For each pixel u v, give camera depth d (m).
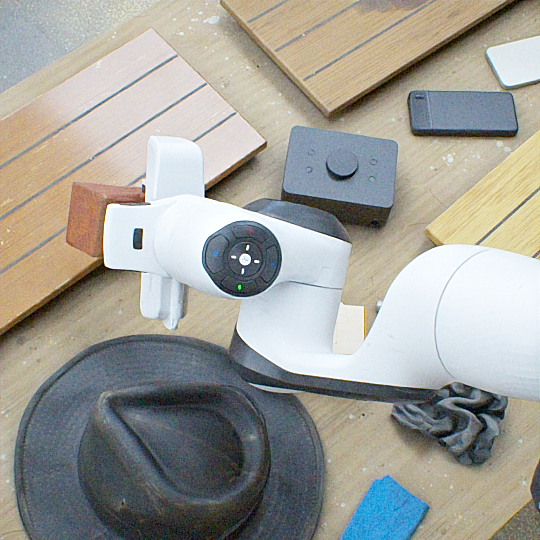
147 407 1.138
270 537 1.204
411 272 0.867
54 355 1.285
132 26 1.520
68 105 1.404
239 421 1.153
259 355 1.031
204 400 1.150
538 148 1.438
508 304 0.780
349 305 1.350
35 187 1.344
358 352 0.926
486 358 0.792
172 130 1.401
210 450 1.115
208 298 1.337
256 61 1.511
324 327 1.043
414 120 1.471
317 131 1.394
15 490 1.208
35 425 1.221
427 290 0.840
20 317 1.268
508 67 1.535
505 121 1.483
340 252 1.038
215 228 0.963
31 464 1.209
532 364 0.764
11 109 1.439
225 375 1.288
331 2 1.523
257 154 1.440
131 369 1.271
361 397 0.934
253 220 0.966
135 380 1.260
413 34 1.509
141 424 1.122
